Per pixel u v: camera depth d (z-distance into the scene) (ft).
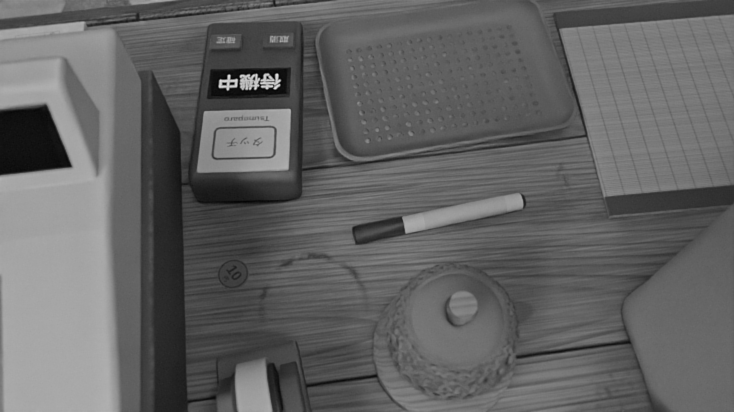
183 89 1.951
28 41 1.392
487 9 2.023
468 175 1.833
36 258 1.204
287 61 1.875
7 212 1.232
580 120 1.904
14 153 1.198
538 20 1.989
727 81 1.939
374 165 1.846
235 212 1.789
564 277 1.712
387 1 2.083
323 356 1.631
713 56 1.976
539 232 1.763
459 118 1.890
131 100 1.470
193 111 1.919
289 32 1.934
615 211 1.769
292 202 1.801
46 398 1.153
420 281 1.408
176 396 1.470
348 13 2.064
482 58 1.975
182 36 2.029
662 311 1.452
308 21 2.052
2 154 1.196
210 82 1.833
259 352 1.535
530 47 1.988
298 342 1.645
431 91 1.922
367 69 1.960
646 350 1.554
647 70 1.956
